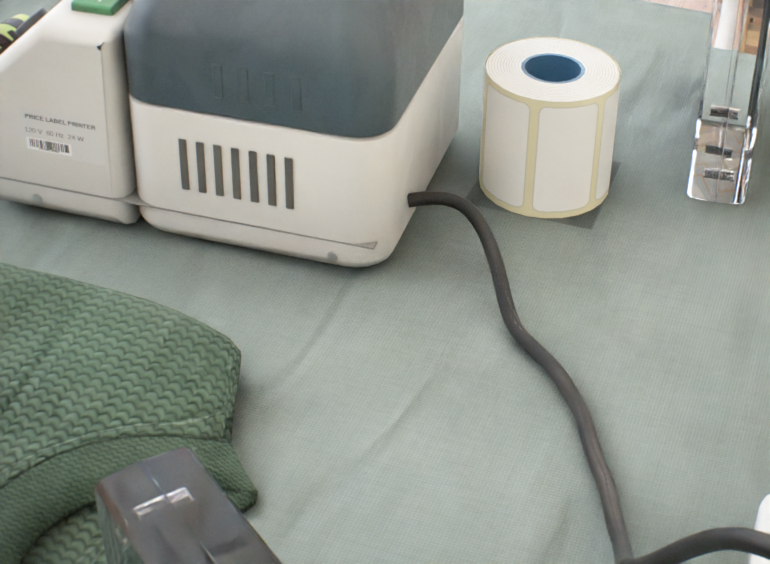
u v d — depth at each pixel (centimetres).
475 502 46.0
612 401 50.3
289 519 45.0
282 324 53.2
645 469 47.5
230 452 46.3
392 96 52.0
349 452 47.7
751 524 45.5
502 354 52.3
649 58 71.7
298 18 50.7
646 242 58.5
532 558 44.0
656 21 75.2
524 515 45.6
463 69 70.0
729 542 32.7
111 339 48.0
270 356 51.6
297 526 44.8
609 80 58.2
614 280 56.3
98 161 55.6
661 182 62.3
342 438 48.2
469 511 45.6
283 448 47.7
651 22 75.1
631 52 72.2
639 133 65.6
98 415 45.2
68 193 56.9
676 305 55.1
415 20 53.6
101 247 56.7
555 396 50.5
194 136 53.9
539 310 54.5
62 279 50.4
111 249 56.6
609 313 54.5
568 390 49.9
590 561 44.0
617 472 47.4
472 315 54.1
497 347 52.6
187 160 54.5
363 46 50.6
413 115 55.2
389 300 54.7
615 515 44.2
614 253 57.8
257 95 52.2
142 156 55.2
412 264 56.6
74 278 54.9
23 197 57.7
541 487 46.7
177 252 56.6
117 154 55.5
